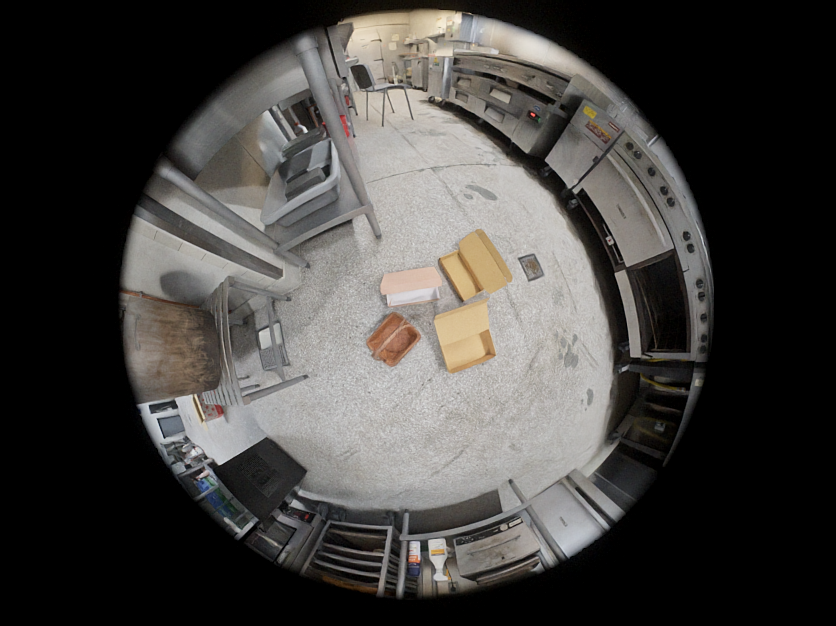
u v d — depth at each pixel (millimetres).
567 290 733
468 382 669
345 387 671
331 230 810
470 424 631
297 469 499
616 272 579
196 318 218
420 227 798
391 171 888
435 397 661
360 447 611
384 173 886
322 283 757
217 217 228
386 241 787
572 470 469
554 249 778
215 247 241
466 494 527
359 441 618
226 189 236
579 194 677
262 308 741
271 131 389
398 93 1491
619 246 481
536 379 657
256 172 387
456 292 738
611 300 714
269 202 433
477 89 603
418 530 433
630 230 352
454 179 866
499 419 628
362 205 521
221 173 182
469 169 890
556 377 651
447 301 732
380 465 589
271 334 535
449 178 868
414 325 717
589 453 483
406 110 1178
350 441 617
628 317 508
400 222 806
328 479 549
